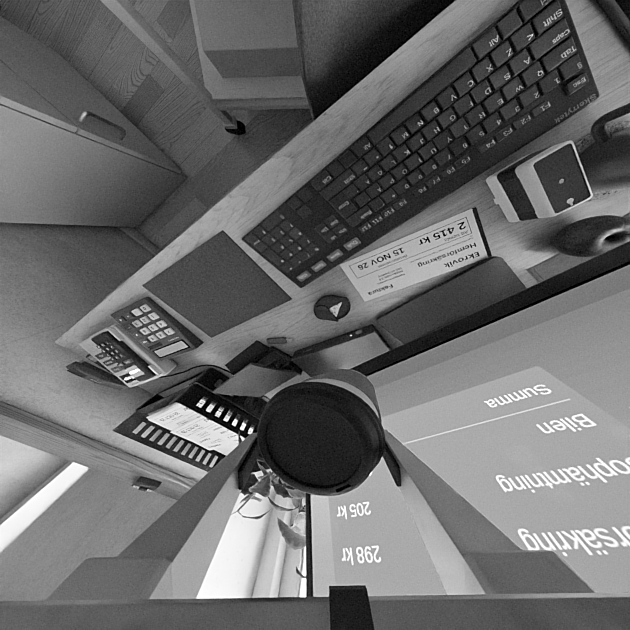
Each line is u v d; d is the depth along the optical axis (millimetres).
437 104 244
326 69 292
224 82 602
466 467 174
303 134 278
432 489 75
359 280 379
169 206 985
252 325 454
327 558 190
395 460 97
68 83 623
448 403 217
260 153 851
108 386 540
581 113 248
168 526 63
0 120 425
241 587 487
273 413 110
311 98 316
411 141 261
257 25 481
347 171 282
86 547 737
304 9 214
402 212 306
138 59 735
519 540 135
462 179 280
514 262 344
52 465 1805
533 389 182
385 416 250
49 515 1120
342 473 97
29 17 702
